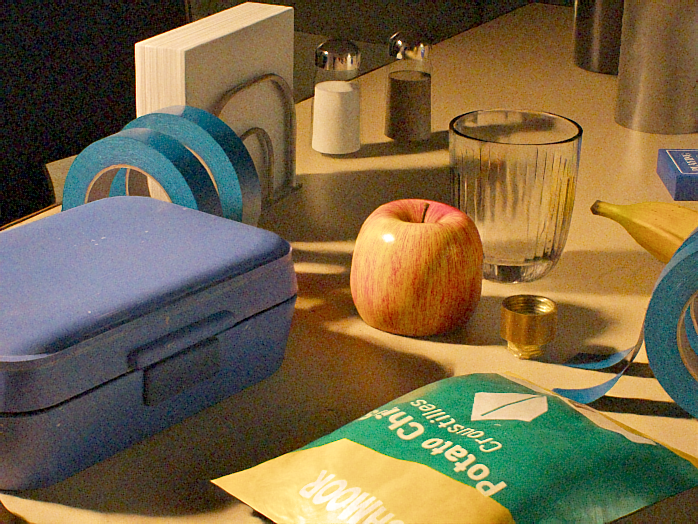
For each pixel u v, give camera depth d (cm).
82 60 168.7
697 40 129.7
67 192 96.2
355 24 385.8
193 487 75.7
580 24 149.9
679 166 117.5
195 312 79.8
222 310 81.3
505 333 89.5
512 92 143.3
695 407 82.4
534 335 88.8
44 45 164.6
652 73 130.6
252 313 83.2
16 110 162.6
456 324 92.7
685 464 74.9
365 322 94.4
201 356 80.1
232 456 78.6
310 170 121.1
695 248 80.2
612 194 117.4
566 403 76.4
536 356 90.0
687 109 131.5
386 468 70.1
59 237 84.7
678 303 80.8
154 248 83.5
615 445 73.1
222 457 78.5
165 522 72.6
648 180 120.6
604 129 133.0
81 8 168.0
